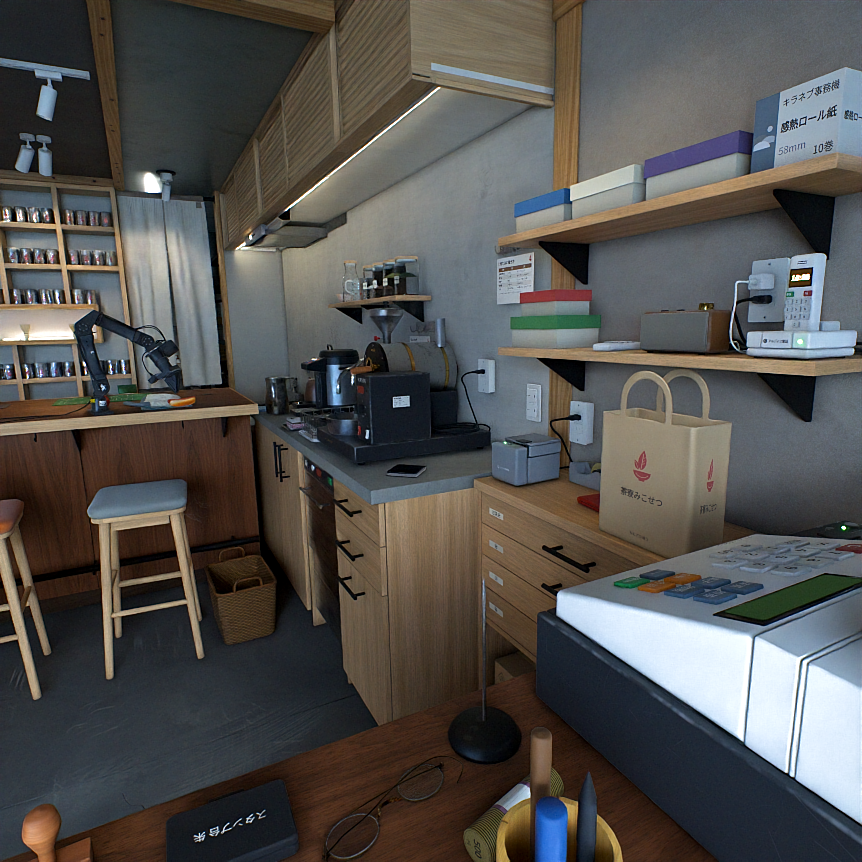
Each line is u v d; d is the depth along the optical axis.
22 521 2.564
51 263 3.922
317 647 2.354
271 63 2.297
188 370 4.547
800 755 0.353
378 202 2.825
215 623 2.562
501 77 1.547
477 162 2.014
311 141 2.252
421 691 1.748
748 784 0.376
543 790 0.317
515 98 1.577
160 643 2.407
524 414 1.918
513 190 1.847
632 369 1.477
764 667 0.368
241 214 3.750
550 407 1.780
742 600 0.448
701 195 1.010
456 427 2.117
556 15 1.570
